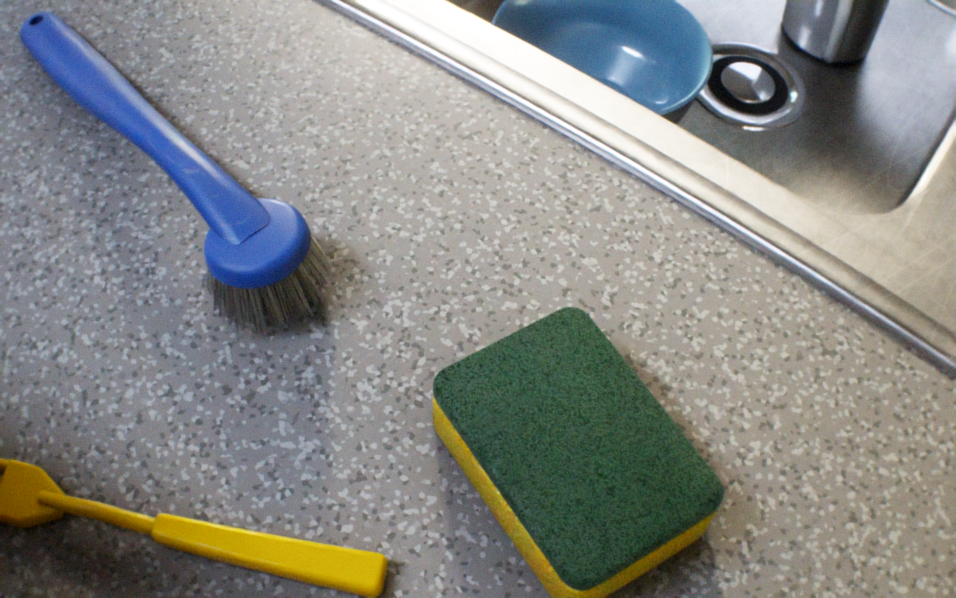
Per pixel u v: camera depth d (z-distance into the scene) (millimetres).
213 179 424
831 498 395
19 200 467
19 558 372
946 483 398
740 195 474
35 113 498
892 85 768
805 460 404
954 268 455
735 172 482
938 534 386
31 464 394
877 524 389
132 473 394
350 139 489
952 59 791
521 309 440
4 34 532
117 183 473
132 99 462
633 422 376
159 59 519
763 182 479
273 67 515
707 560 381
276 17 536
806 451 406
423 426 409
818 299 446
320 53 521
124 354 423
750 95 748
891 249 460
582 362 389
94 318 432
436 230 461
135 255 451
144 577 371
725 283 450
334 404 414
